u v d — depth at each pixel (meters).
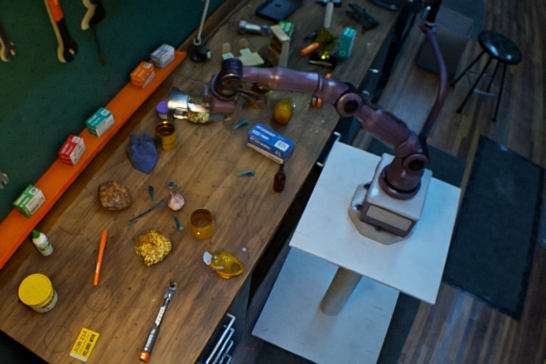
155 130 1.542
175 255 1.396
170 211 1.469
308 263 2.330
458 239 2.342
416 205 1.278
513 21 3.302
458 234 2.356
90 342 1.290
